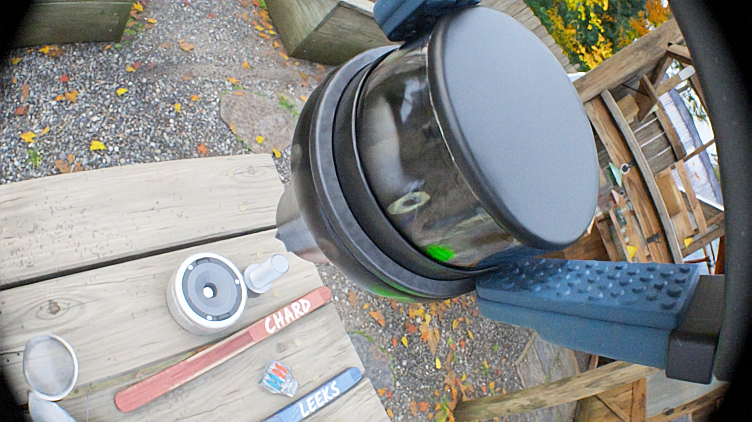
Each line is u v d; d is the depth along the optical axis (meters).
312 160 0.084
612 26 13.024
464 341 1.955
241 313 0.294
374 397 0.393
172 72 1.355
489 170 0.058
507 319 0.081
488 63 0.065
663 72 1.461
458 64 0.060
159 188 0.324
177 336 0.277
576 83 1.087
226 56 1.642
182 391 0.255
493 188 0.058
